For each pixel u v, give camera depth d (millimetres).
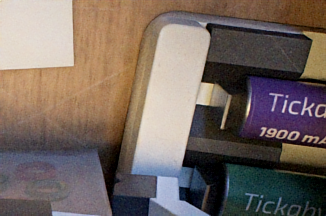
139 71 210
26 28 215
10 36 216
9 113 225
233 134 197
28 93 223
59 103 224
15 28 215
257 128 192
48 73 221
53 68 220
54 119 225
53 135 227
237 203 198
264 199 198
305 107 190
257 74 197
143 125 198
